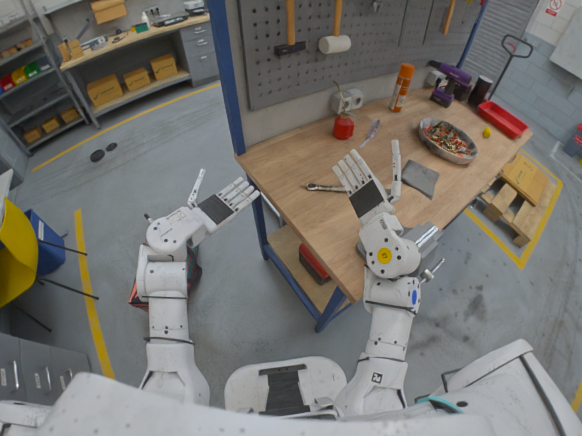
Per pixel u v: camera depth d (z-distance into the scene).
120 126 2.565
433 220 0.741
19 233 0.920
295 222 0.730
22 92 2.046
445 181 0.843
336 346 1.323
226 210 0.578
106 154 2.269
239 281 1.539
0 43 1.537
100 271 1.535
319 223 0.729
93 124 2.648
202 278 1.543
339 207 0.763
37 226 1.336
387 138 0.972
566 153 2.582
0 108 1.917
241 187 0.631
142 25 2.121
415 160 0.901
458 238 1.729
